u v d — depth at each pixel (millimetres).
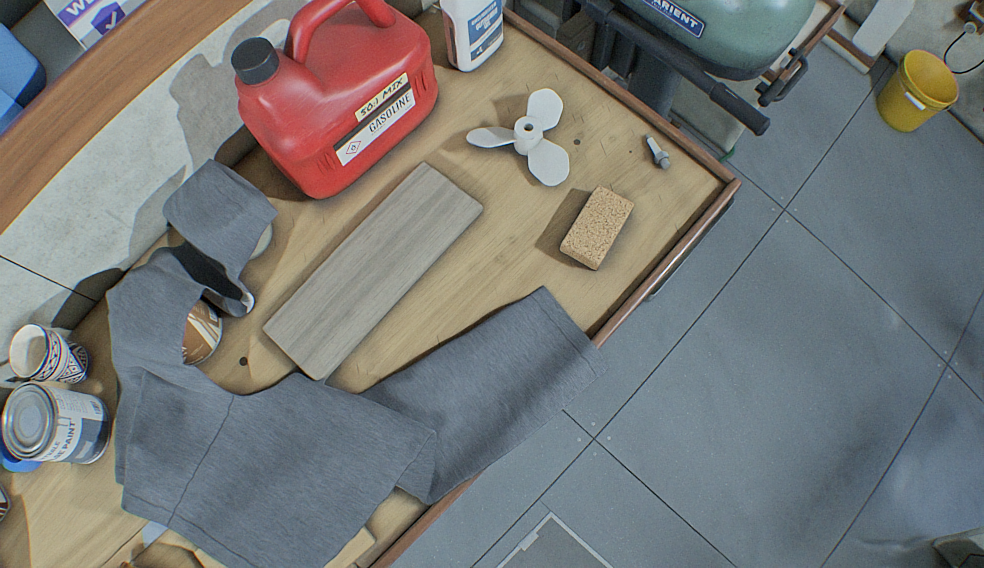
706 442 1612
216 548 672
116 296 654
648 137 839
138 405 681
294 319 758
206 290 690
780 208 1823
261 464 713
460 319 773
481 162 840
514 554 1535
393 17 716
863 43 1938
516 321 755
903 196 1835
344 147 745
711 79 906
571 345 748
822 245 1783
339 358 743
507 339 751
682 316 1723
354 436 704
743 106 887
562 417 1645
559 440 1626
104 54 354
